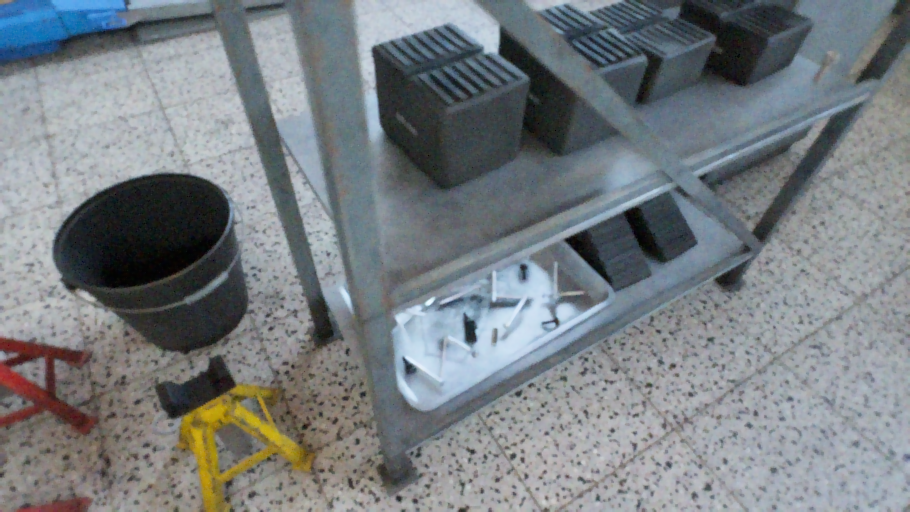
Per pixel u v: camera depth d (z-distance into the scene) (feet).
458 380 2.880
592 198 2.057
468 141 1.923
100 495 2.810
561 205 2.024
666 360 3.474
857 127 5.322
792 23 2.551
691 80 2.558
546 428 3.138
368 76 5.626
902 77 6.002
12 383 2.712
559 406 3.233
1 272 3.748
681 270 3.474
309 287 3.042
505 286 3.319
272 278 3.800
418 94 1.856
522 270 3.374
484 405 2.783
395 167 2.136
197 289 2.941
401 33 6.276
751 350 3.549
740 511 2.874
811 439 3.157
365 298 1.554
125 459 2.935
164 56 5.730
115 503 2.787
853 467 3.057
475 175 2.084
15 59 5.560
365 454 2.998
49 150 4.634
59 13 5.433
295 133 2.259
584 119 2.103
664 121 2.418
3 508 2.755
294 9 0.930
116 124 4.913
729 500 2.909
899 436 3.192
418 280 1.675
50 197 4.255
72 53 5.694
